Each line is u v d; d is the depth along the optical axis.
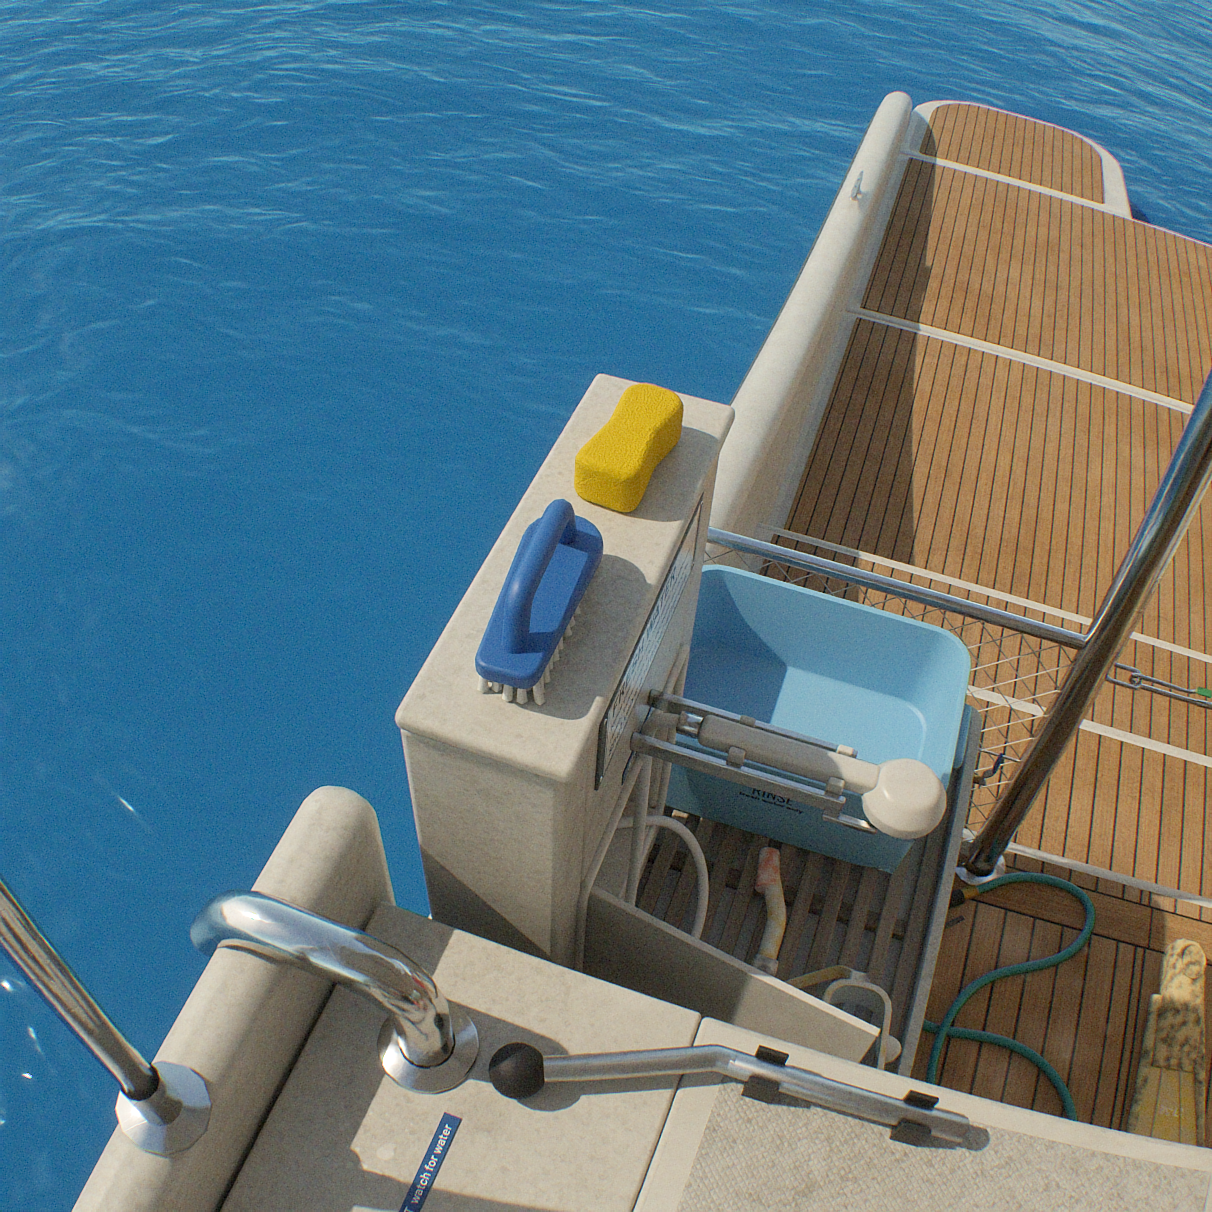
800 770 1.008
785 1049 0.873
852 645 1.643
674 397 0.962
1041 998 1.877
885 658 1.637
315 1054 0.857
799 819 1.492
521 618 0.767
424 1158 0.805
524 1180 0.799
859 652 1.647
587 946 1.102
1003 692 2.960
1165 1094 1.735
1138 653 3.062
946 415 4.116
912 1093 0.813
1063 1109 1.738
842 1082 0.827
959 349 4.400
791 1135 0.824
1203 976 1.819
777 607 1.646
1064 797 2.450
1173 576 3.619
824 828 1.487
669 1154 0.815
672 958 1.025
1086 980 1.897
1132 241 5.129
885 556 3.626
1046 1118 0.829
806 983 1.413
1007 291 4.714
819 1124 0.830
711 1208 0.786
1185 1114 1.707
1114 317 4.646
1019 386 4.261
